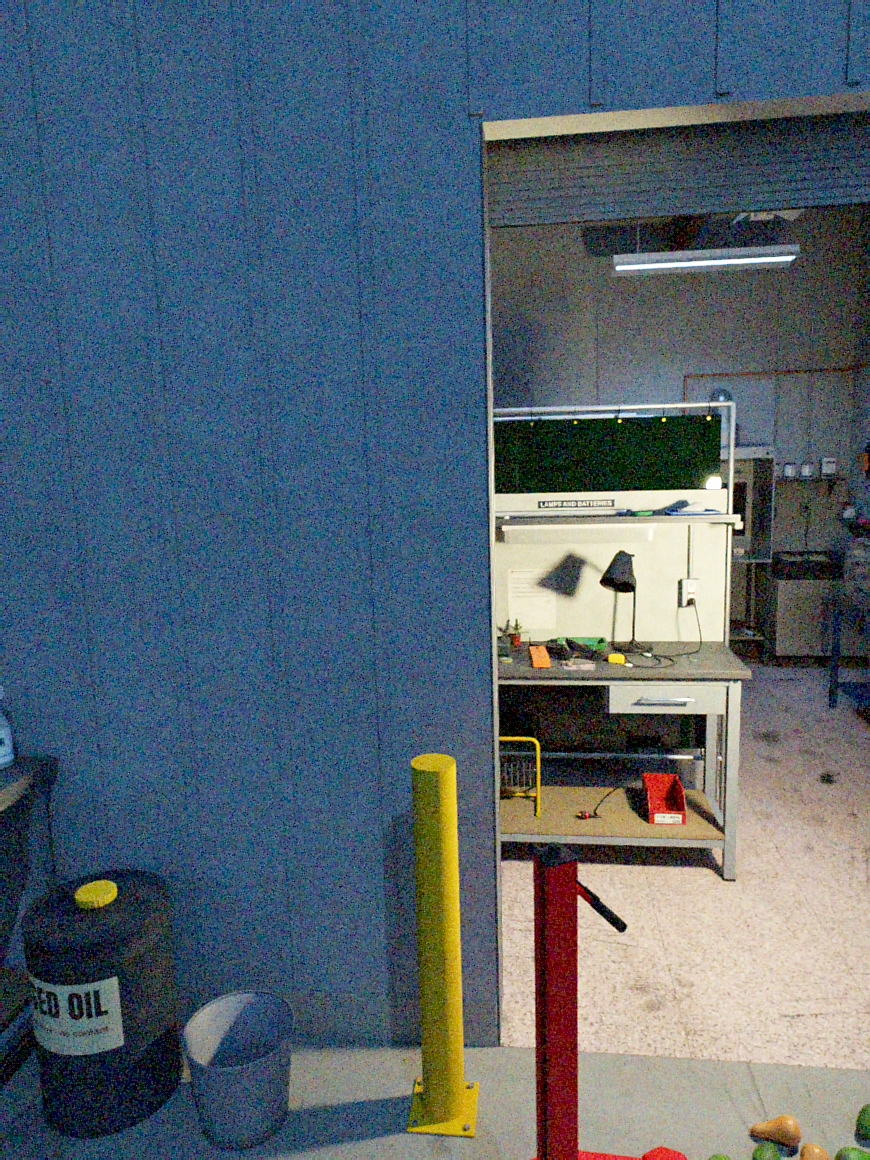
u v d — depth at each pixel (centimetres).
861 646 615.0
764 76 190.5
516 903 314.3
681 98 193.4
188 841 241.7
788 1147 202.6
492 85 198.1
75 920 213.3
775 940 286.4
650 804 351.7
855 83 188.4
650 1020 248.5
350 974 242.1
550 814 345.8
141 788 240.8
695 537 349.8
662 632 358.1
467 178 202.2
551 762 453.2
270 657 229.1
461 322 208.0
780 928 293.3
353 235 207.8
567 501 354.1
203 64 205.7
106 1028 208.0
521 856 350.3
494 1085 225.0
